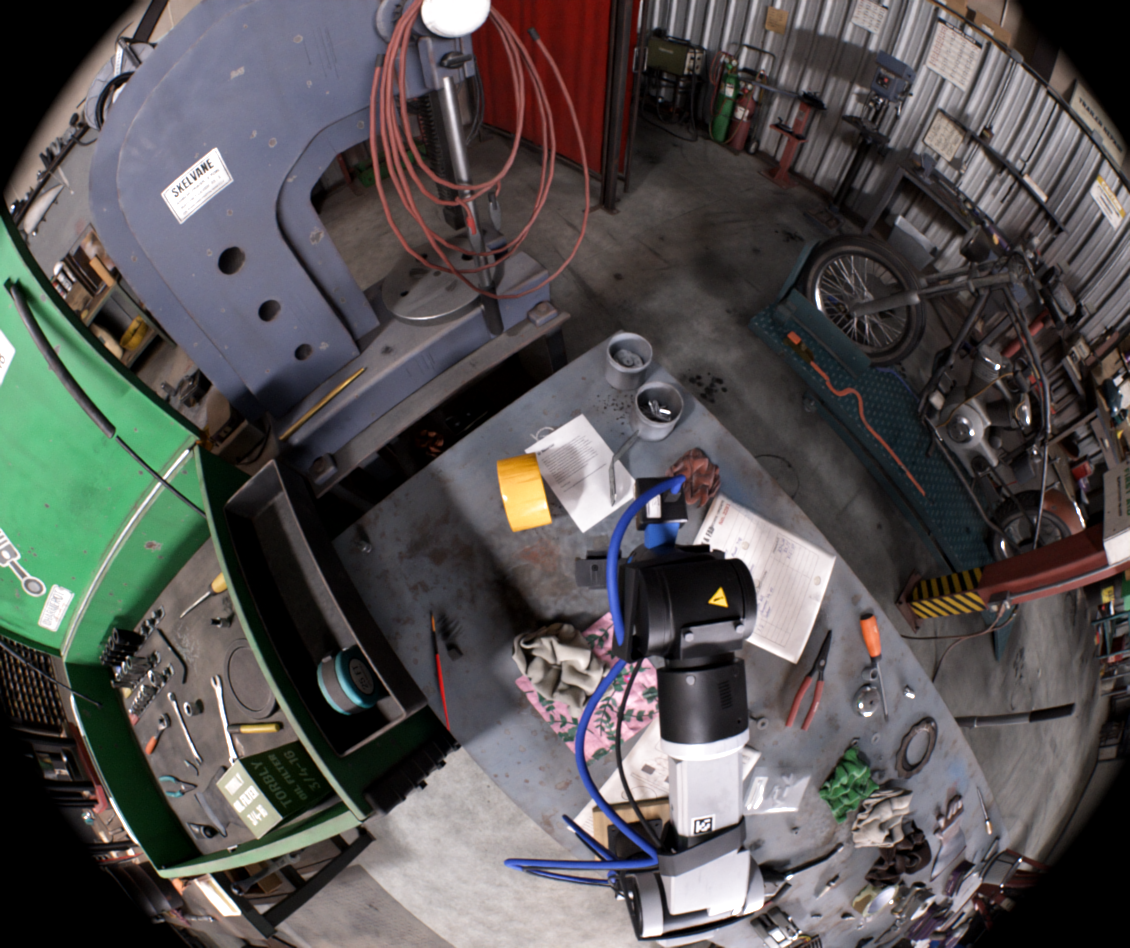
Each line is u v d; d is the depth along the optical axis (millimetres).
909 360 1948
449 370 744
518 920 821
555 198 2387
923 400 1351
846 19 1126
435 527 642
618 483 676
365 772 311
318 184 2475
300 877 508
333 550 443
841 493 1600
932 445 1230
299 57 194
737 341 1913
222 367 458
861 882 309
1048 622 1174
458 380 736
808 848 390
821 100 1975
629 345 741
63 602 217
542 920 828
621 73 1408
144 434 329
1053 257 1022
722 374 1829
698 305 2001
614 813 186
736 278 2106
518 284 703
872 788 398
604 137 1862
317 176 370
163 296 296
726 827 158
